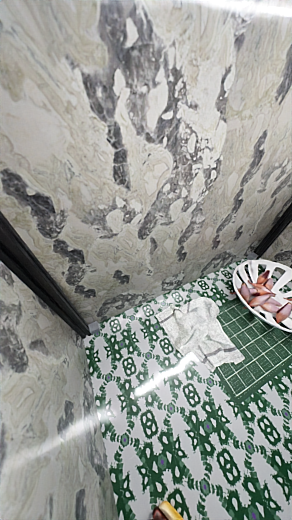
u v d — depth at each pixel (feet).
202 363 1.991
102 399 1.782
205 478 1.412
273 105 1.113
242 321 2.322
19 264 1.018
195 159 1.146
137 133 0.878
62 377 1.181
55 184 0.880
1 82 0.582
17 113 0.648
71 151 0.809
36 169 0.799
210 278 2.854
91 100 0.713
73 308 1.724
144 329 2.282
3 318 0.779
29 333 0.956
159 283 2.307
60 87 0.649
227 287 2.722
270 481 1.394
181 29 0.680
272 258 2.946
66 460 0.878
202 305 2.460
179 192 1.294
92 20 0.573
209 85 0.866
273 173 1.652
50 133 0.730
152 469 1.451
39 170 0.807
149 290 2.326
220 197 1.557
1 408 0.597
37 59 0.580
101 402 1.765
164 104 0.839
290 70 0.996
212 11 0.682
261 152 1.375
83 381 1.609
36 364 0.916
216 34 0.738
